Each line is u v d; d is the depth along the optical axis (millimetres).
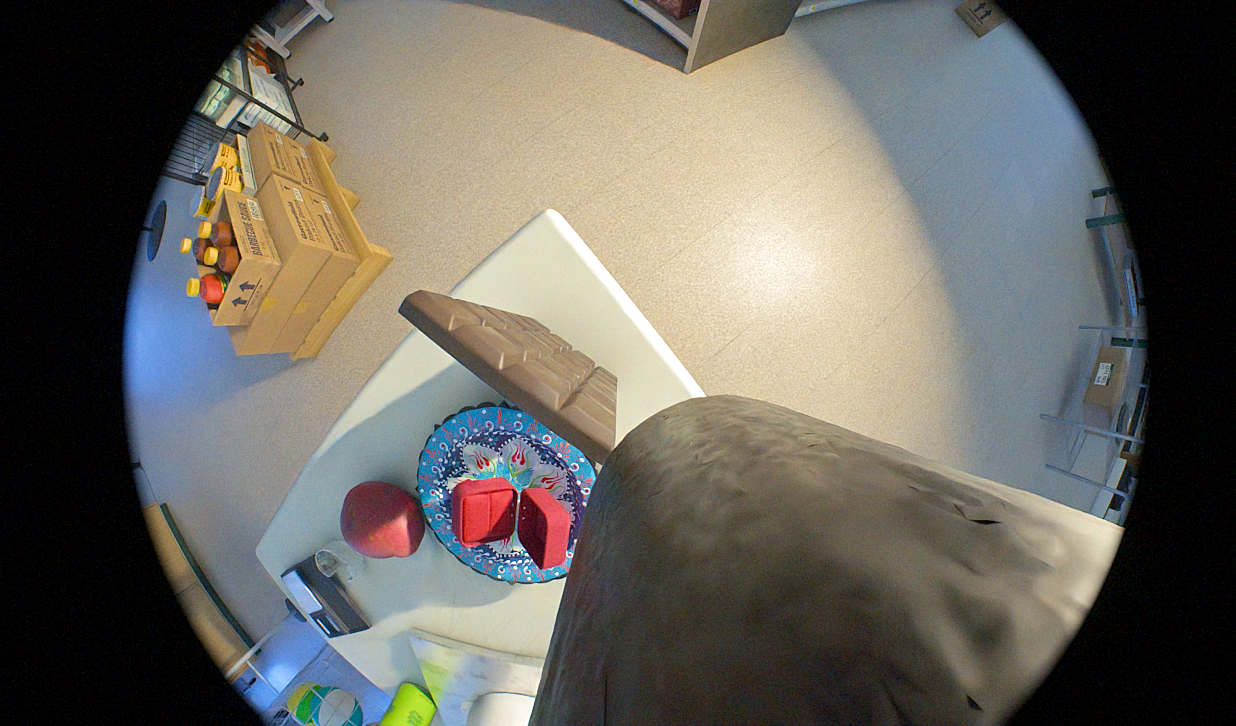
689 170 975
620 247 991
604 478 74
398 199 940
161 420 928
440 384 277
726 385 1041
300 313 740
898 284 1034
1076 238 1061
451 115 918
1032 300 1074
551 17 887
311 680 1148
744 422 57
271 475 1007
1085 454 1238
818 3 768
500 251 270
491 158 945
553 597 300
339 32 805
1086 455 1241
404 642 304
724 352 1031
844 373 1054
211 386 948
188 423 951
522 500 261
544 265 271
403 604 297
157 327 869
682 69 935
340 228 795
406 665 308
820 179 990
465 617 301
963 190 1007
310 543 287
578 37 904
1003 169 1002
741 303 1020
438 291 979
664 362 283
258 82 507
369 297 968
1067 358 1128
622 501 50
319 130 877
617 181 971
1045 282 1071
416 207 947
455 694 298
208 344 927
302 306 728
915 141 981
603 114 945
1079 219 1050
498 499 246
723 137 966
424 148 926
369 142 906
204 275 402
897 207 1007
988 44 905
